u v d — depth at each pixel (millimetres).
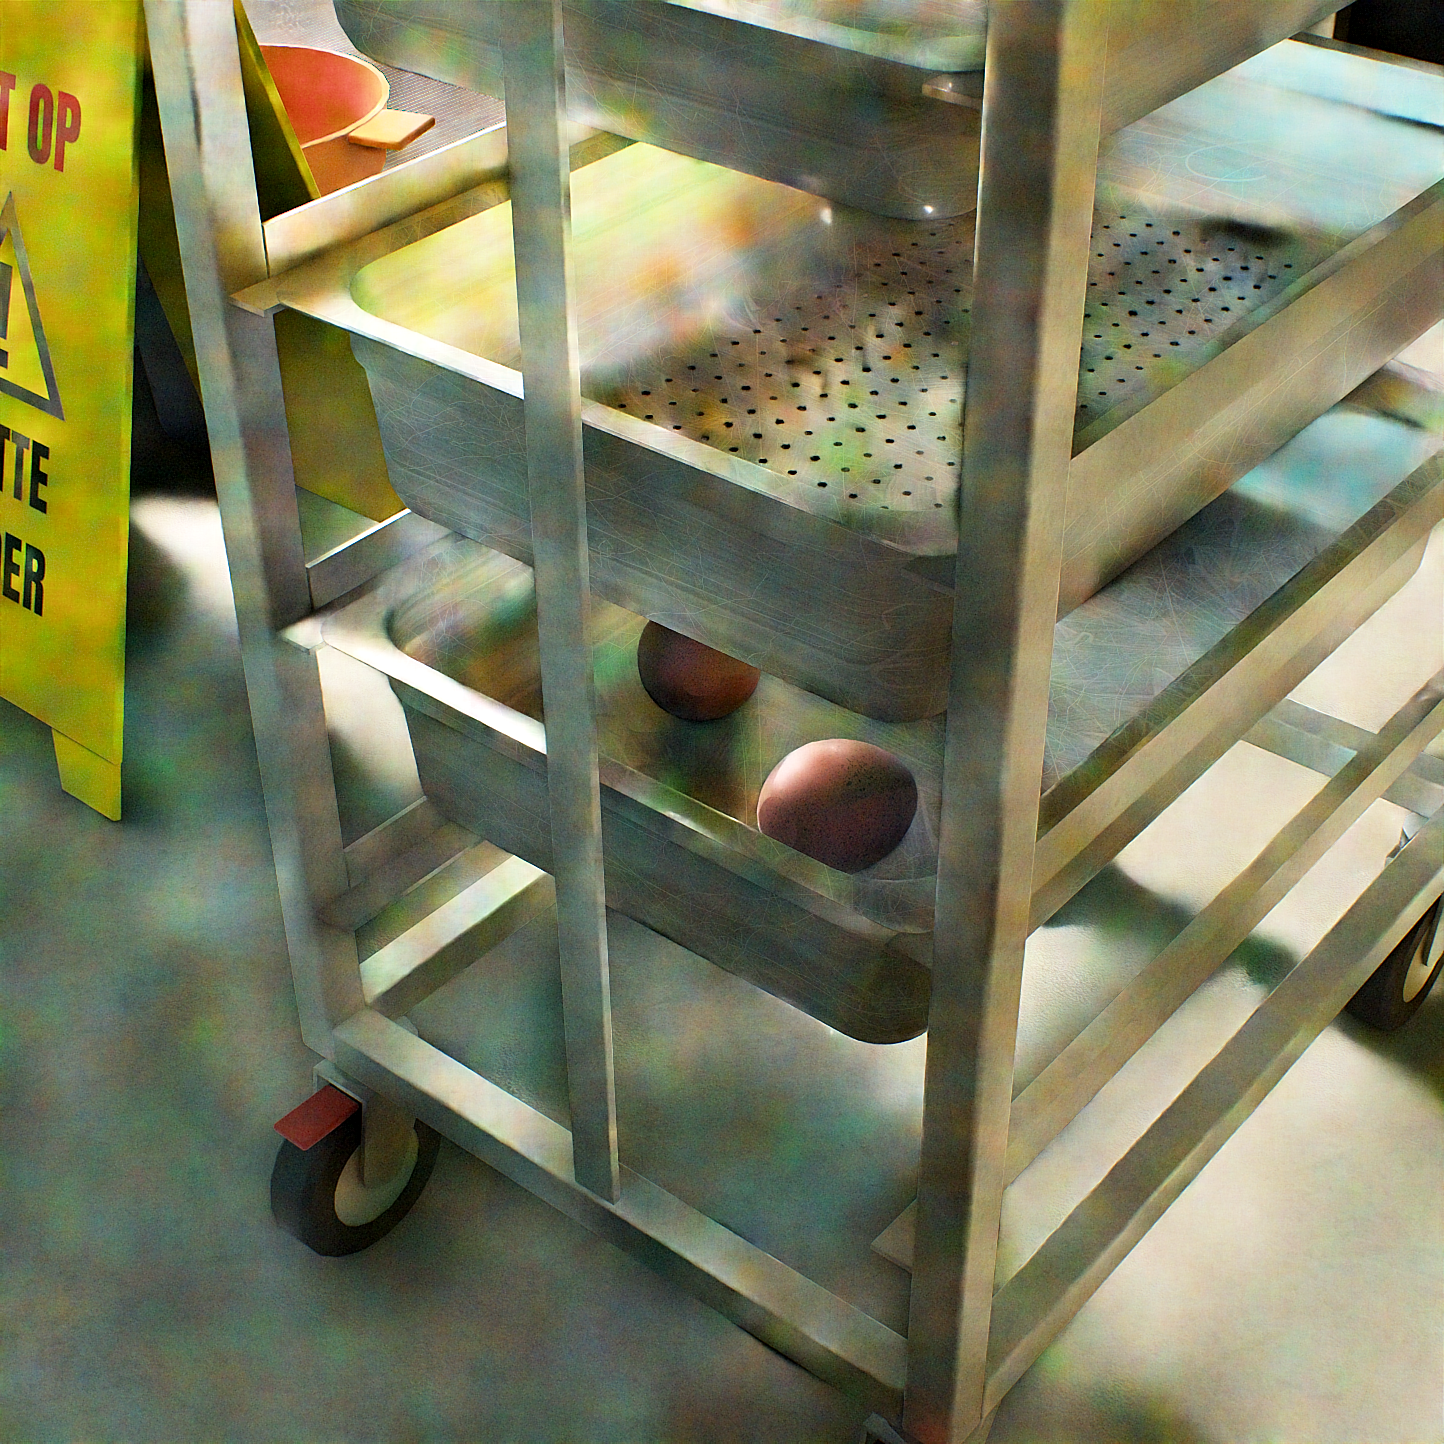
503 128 975
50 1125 1265
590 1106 993
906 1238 907
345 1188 1150
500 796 976
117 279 1362
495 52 768
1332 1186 1220
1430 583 1712
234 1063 1304
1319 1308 1152
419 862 1103
